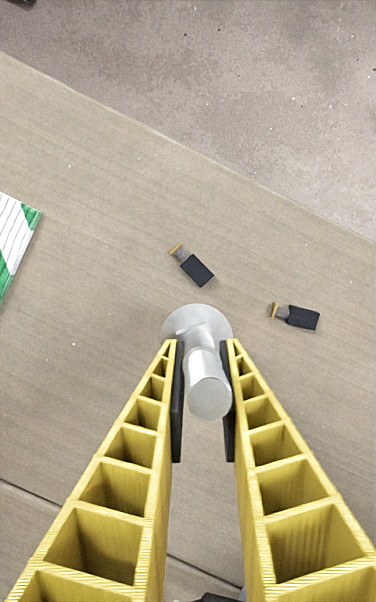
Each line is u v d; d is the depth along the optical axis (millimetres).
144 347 180
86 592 51
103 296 178
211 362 88
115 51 1016
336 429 185
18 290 177
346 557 59
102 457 71
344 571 52
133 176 172
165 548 75
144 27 1010
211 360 90
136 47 1015
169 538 190
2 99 168
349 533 58
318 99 1030
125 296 178
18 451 185
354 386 182
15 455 185
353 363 181
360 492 188
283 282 177
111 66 1020
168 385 94
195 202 173
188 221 174
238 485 84
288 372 182
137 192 173
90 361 181
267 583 50
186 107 1032
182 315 135
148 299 178
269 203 173
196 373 81
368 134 1040
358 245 175
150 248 175
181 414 100
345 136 1041
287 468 70
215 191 173
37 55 1017
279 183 1053
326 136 1041
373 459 186
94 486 69
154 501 62
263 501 71
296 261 176
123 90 1027
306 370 181
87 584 50
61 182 172
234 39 1014
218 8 1006
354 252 176
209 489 188
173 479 187
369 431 185
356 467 187
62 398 183
